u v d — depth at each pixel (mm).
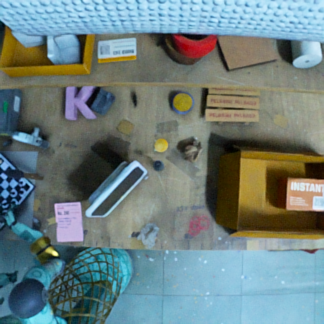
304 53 541
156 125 951
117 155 937
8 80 602
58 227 902
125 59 602
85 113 919
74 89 937
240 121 916
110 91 972
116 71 600
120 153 938
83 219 906
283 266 1630
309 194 822
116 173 777
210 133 945
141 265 1645
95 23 282
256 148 882
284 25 271
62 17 266
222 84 593
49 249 638
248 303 1601
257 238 890
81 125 954
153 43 610
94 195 769
